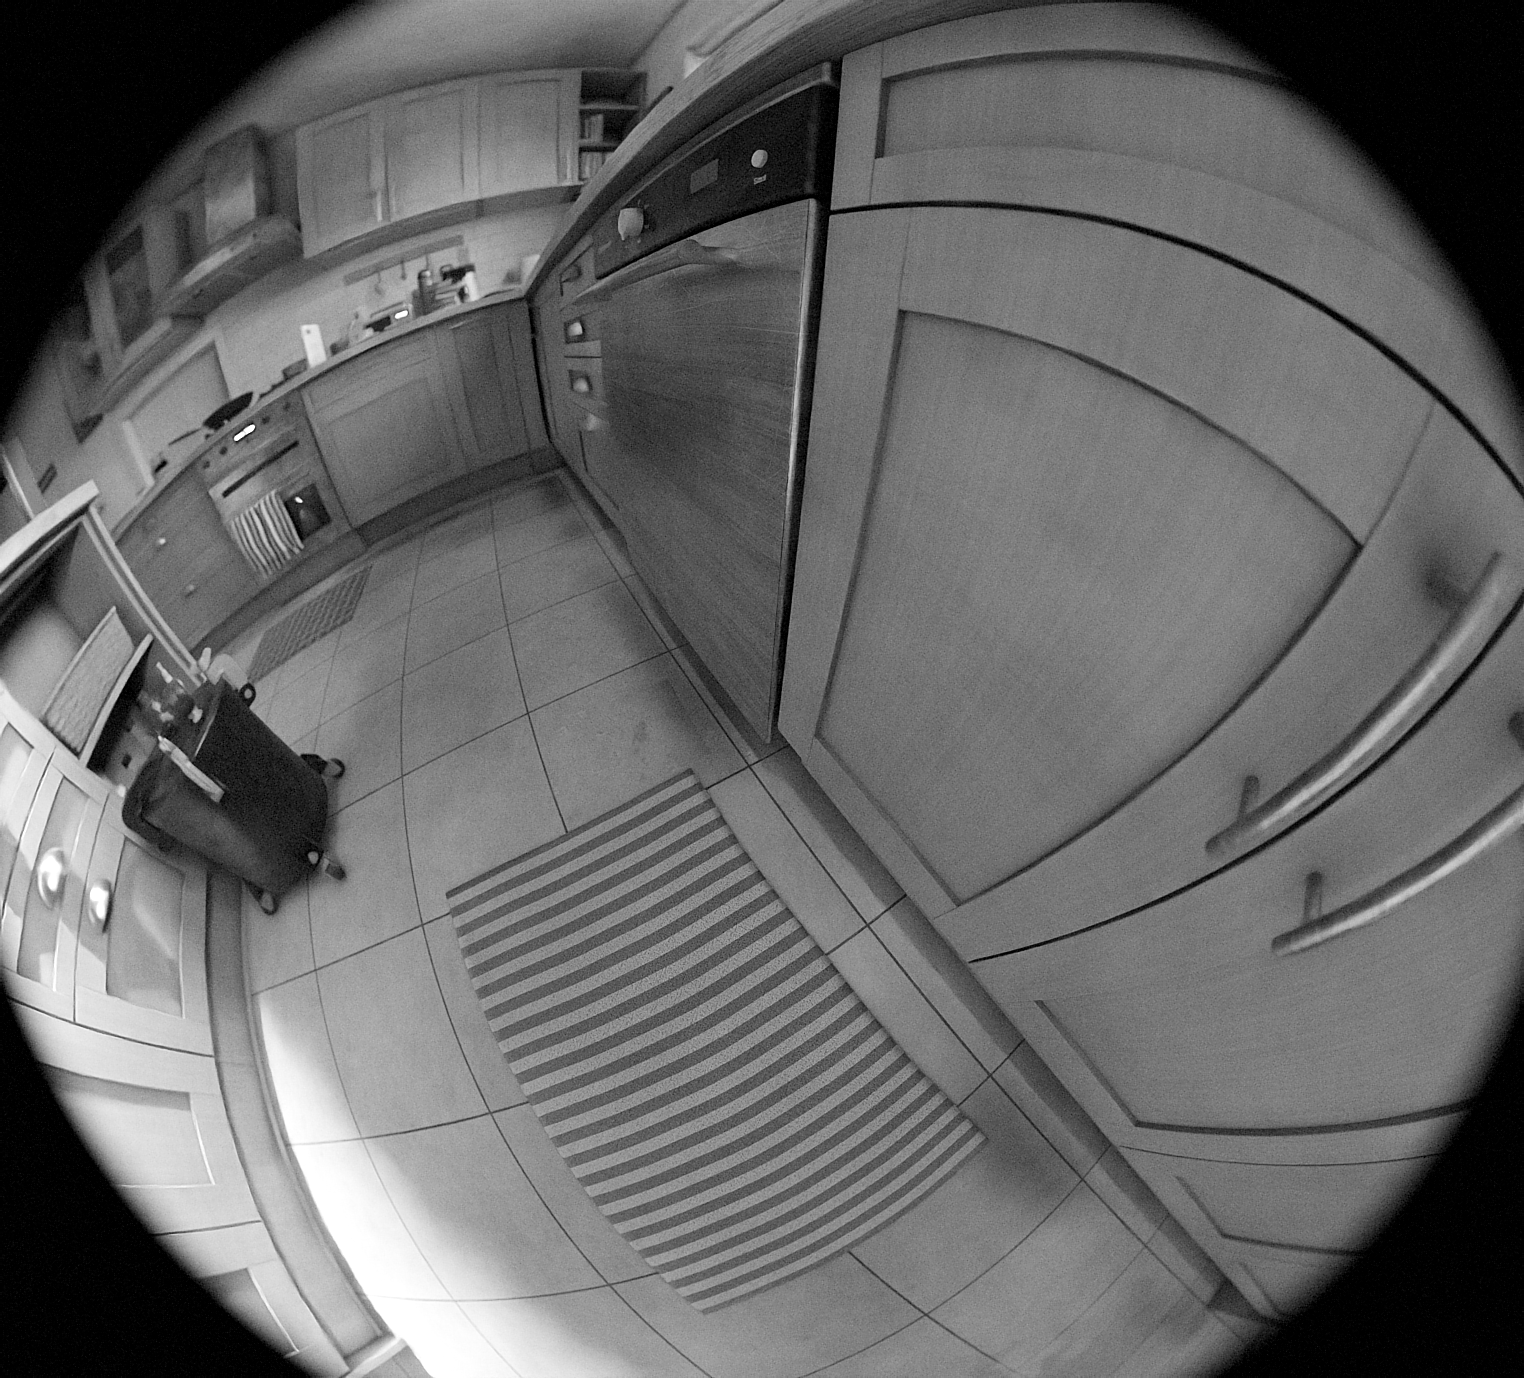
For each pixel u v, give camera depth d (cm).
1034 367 13.0
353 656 84.5
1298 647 7.1
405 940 44.8
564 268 54.2
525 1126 30.8
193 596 58.4
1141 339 7.7
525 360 114.5
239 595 80.2
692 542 54.0
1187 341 6.1
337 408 74.8
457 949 46.4
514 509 137.3
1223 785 11.8
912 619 29.2
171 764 16.8
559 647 88.1
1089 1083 23.3
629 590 101.8
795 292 19.4
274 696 72.5
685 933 53.1
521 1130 30.2
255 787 32.4
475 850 57.5
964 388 16.9
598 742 73.1
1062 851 22.9
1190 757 13.4
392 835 56.0
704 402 35.6
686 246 17.7
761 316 23.1
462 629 91.7
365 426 89.1
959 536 22.5
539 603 98.2
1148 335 7.3
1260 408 5.0
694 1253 20.5
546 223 91.0
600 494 98.3
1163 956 15.9
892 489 25.1
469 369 103.2
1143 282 5.8
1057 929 24.9
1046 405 13.7
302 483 80.9
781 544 36.3
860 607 33.8
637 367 44.5
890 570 29.0
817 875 60.2
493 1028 39.5
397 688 78.1
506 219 78.4
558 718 75.9
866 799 44.8
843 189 12.0
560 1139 30.5
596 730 74.7
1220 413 6.7
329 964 37.0
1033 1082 36.7
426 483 124.5
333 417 75.8
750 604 46.9
